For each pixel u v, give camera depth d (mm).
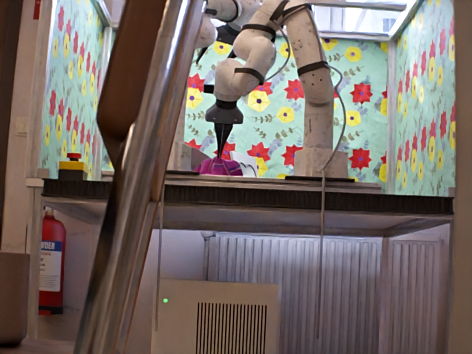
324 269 3232
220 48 3239
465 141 423
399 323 3208
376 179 3182
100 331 397
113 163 544
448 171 2350
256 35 2242
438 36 2520
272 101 3215
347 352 3193
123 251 404
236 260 3238
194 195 2077
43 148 2290
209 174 2357
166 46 418
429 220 2410
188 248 3377
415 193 2778
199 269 3366
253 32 2245
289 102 3215
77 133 2799
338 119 3210
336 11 3667
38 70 2140
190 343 2307
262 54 2216
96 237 3092
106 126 415
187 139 3190
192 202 2071
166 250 3376
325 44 3248
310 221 2856
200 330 2312
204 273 3272
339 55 3243
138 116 414
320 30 3225
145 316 3341
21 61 3482
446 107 2401
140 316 3341
